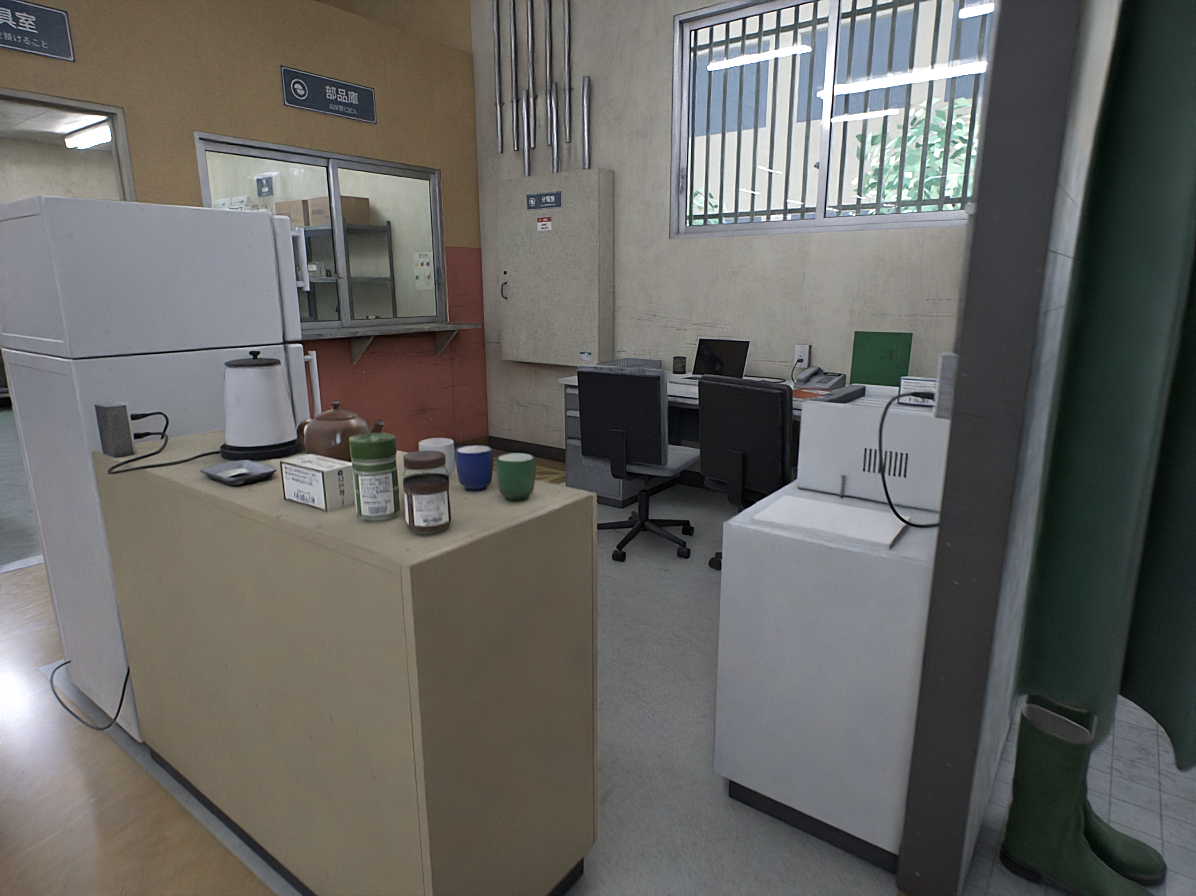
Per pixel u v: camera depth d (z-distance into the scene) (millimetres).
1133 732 2001
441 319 4953
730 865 1550
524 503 1285
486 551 1128
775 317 3893
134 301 1757
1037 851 1487
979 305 1191
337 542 1108
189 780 1728
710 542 3473
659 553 3334
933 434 1630
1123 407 1194
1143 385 1142
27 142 7233
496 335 5201
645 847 1600
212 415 1947
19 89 2950
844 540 1478
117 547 1721
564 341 4604
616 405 3061
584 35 4277
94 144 7430
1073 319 1250
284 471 1295
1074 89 1107
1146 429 1122
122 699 1889
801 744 1591
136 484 1568
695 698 2172
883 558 1398
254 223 1967
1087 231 1222
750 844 1608
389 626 1065
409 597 1019
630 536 3299
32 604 2830
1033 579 1326
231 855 1584
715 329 4125
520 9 4522
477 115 4907
